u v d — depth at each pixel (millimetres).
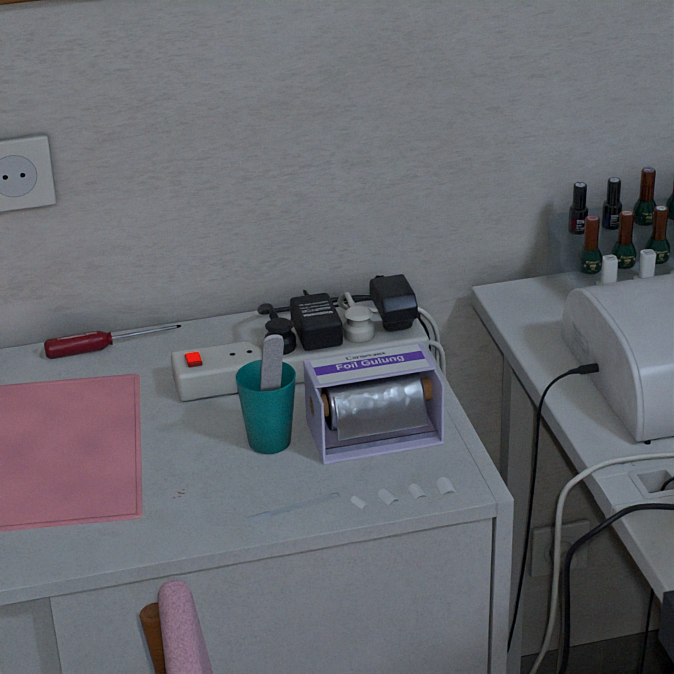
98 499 1573
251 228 1825
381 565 1565
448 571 1591
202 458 1631
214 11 1679
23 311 1810
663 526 1515
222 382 1713
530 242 1928
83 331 1843
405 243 1886
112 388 1743
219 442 1654
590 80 1831
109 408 1710
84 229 1775
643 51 1828
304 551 1532
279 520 1540
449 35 1759
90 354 1809
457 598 1614
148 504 1568
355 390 1611
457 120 1817
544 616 2269
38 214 1752
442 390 1601
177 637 1288
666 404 1611
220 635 1562
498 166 1862
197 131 1746
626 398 1630
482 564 1597
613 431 1650
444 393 1720
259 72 1727
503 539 1581
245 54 1712
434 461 1615
